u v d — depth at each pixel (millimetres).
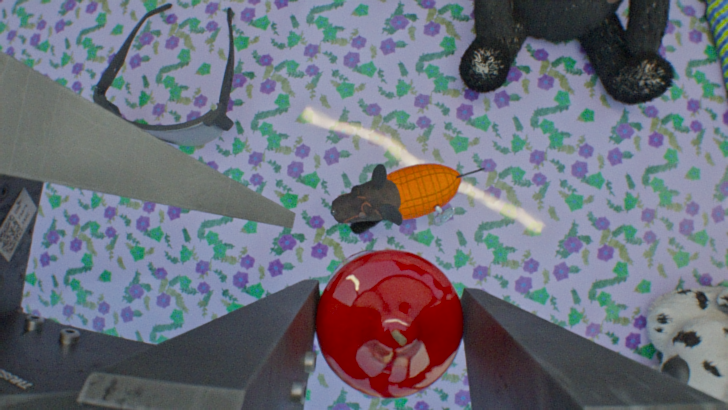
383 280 139
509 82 429
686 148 407
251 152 455
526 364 84
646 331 405
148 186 106
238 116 458
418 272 140
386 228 437
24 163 85
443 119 435
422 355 135
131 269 466
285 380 94
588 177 417
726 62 391
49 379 100
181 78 468
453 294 141
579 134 420
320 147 448
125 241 468
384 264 141
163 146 107
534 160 424
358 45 447
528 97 427
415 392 138
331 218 444
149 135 104
